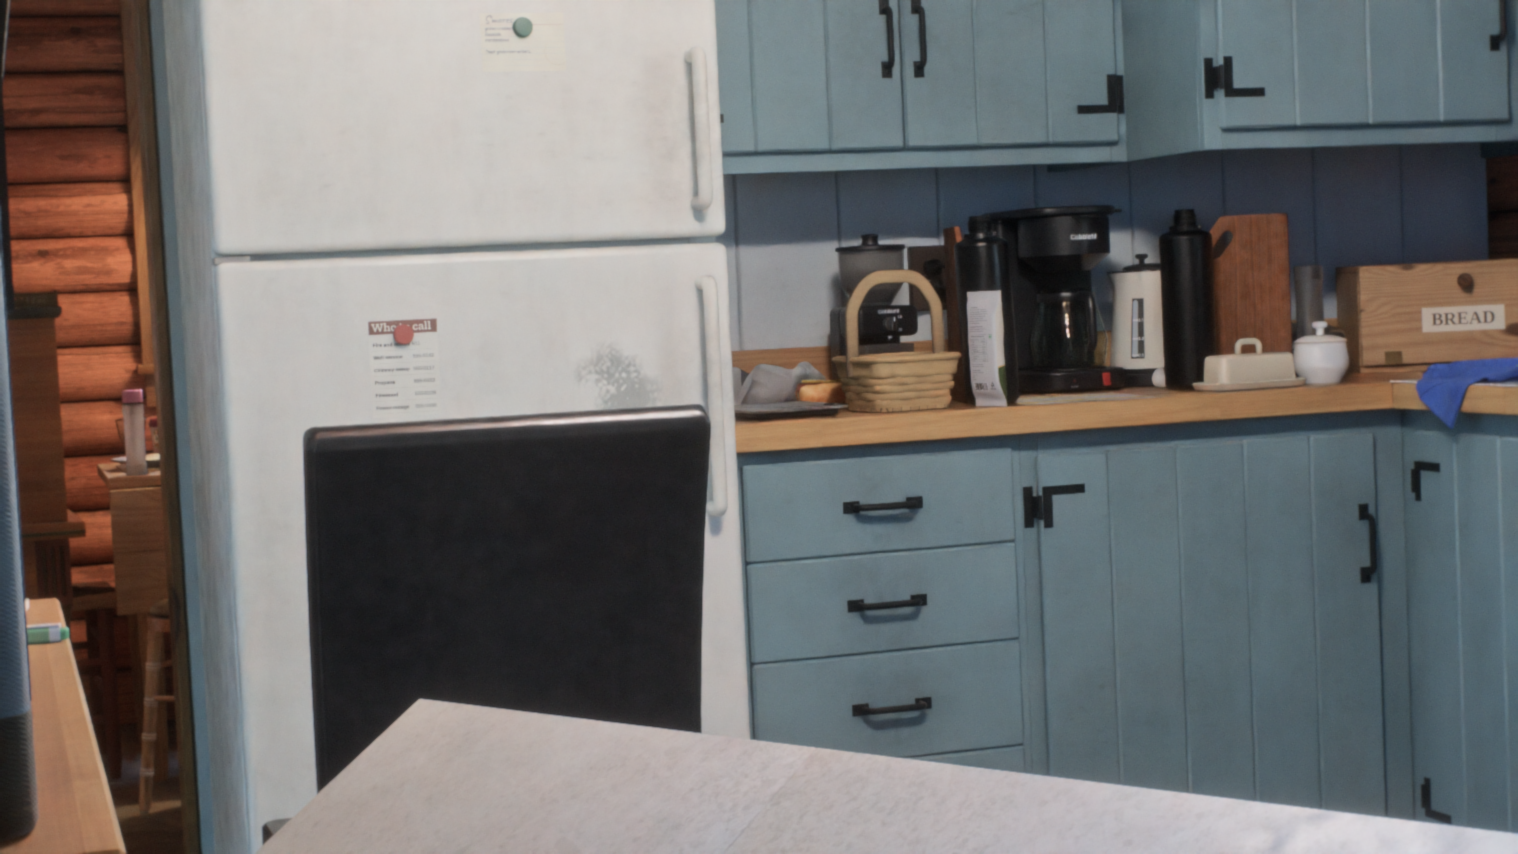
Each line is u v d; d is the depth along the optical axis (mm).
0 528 945
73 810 1009
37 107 6626
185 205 3846
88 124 6691
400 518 2547
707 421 2603
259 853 1632
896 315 4266
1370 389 4090
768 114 4072
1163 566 4011
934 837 1360
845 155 4139
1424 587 4094
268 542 3452
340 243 3466
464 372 3528
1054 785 1360
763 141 4071
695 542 2655
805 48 4087
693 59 3567
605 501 2606
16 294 4420
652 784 1521
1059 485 3945
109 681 5918
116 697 5931
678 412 2598
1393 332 4491
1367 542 4128
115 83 6691
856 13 4113
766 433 3764
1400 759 4190
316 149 3450
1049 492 3940
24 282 6636
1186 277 4147
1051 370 4288
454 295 3519
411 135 3490
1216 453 4032
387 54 3475
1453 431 4020
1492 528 3897
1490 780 3946
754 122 4069
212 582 3808
